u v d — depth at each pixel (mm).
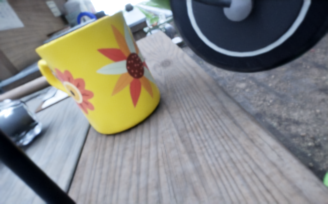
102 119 194
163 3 158
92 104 186
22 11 1019
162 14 3216
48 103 403
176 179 130
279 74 1624
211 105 184
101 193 146
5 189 202
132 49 190
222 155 132
